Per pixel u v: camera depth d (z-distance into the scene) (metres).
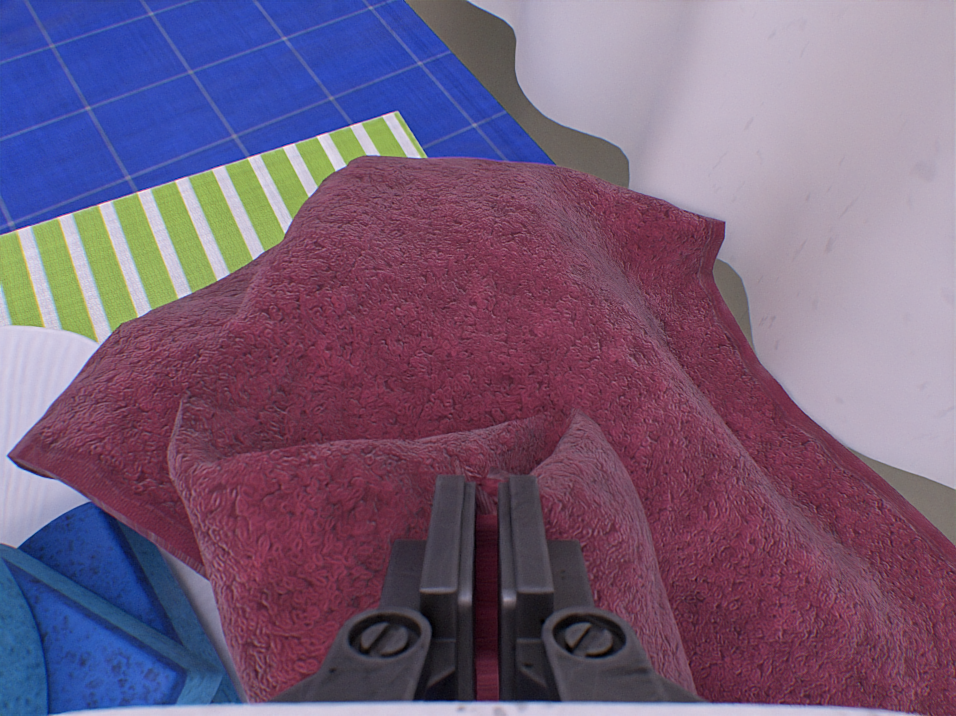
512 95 0.569
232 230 0.284
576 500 0.148
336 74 0.335
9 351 0.210
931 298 0.197
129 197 0.289
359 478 0.149
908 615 0.226
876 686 0.211
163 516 0.165
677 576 0.206
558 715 0.060
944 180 0.176
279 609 0.137
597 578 0.148
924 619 0.226
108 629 0.145
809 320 0.238
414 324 0.206
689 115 0.245
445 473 0.161
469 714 0.060
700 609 0.207
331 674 0.086
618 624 0.095
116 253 0.276
